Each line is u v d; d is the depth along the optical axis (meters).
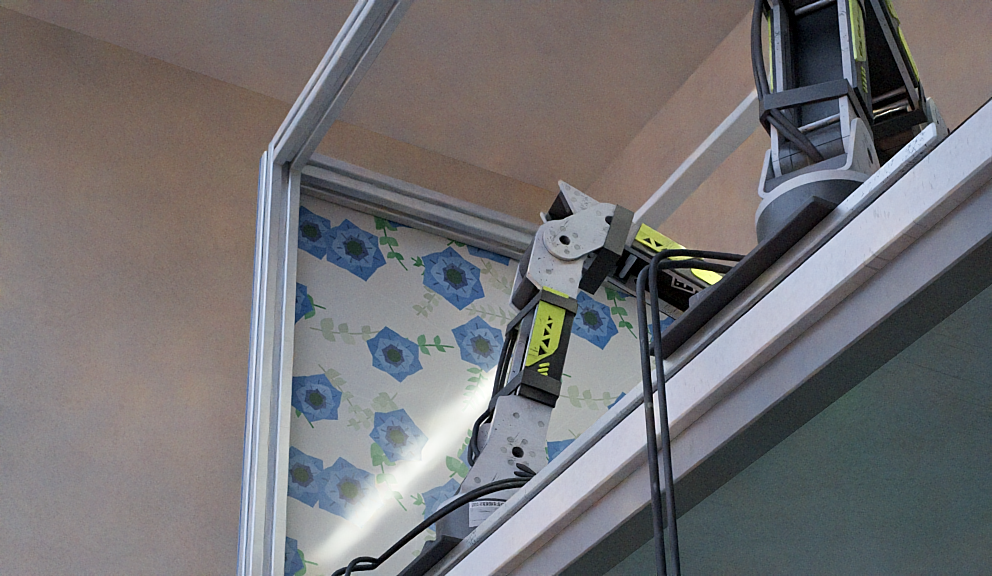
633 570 1.283
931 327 0.937
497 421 1.540
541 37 3.627
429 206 2.182
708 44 3.665
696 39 3.650
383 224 2.182
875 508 1.205
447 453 2.072
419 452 2.051
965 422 1.099
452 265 2.212
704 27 3.618
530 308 1.632
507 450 1.523
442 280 2.192
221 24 3.558
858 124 1.160
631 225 1.711
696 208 3.605
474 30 3.601
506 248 2.255
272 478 1.890
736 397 1.044
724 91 3.603
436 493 2.037
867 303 0.944
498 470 1.510
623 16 3.580
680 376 1.090
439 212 2.187
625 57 3.692
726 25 3.615
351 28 1.895
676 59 3.703
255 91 3.746
